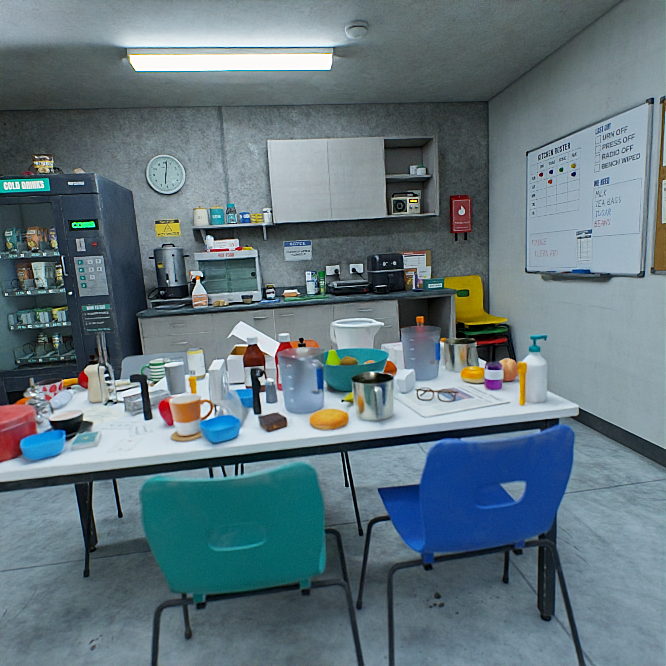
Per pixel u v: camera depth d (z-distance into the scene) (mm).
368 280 3775
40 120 3437
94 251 2896
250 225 3580
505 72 3264
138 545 1974
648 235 2347
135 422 1385
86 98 3260
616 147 2496
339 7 2280
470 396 1417
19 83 2938
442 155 3901
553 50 2944
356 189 3552
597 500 2098
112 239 3034
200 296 3262
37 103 3296
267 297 3582
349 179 3533
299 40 2597
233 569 966
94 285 2927
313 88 3340
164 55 2592
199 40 2525
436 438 1290
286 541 960
